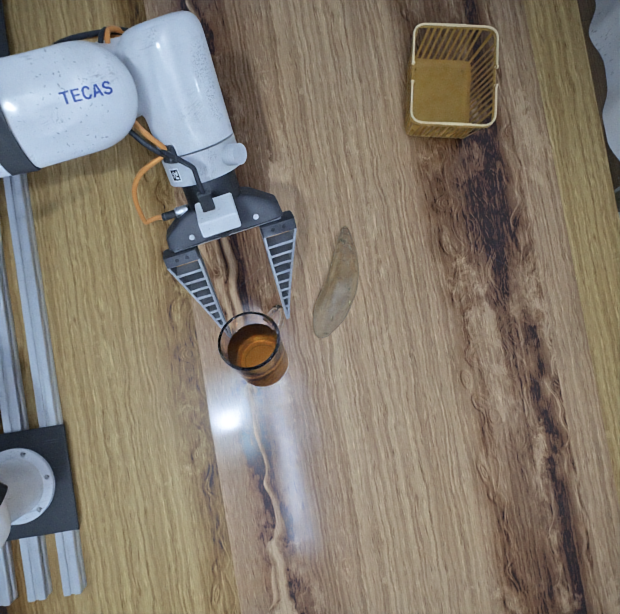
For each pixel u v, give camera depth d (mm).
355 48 846
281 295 553
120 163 841
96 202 839
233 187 467
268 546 815
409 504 818
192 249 505
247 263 833
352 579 813
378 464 820
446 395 824
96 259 835
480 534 816
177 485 821
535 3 852
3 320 801
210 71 408
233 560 814
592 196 840
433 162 839
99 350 830
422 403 824
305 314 829
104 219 838
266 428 822
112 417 825
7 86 324
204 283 538
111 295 833
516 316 829
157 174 841
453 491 819
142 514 819
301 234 834
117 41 409
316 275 832
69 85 332
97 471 822
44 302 826
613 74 830
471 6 849
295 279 832
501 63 846
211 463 823
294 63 845
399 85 844
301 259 833
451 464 820
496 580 813
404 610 811
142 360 829
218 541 818
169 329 831
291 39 847
